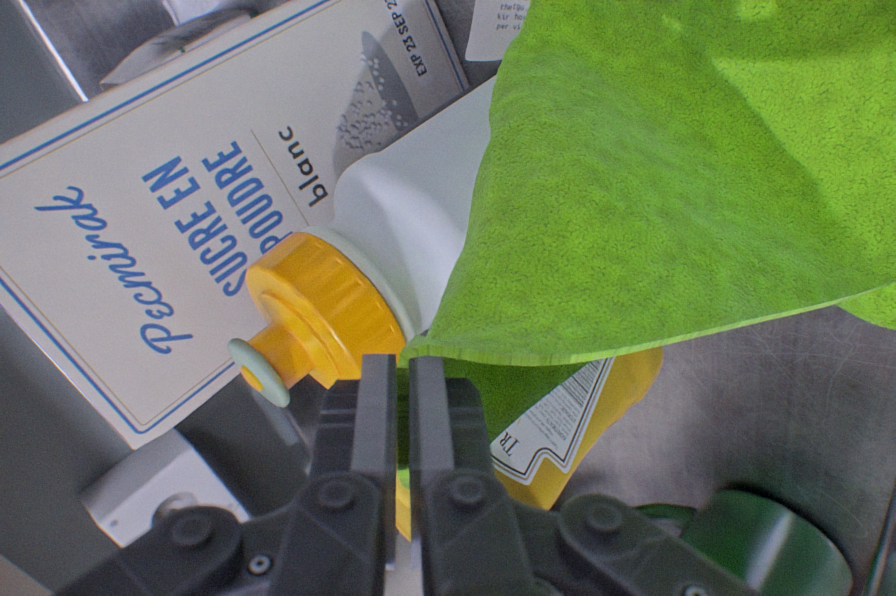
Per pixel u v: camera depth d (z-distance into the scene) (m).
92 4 0.397
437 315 0.150
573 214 0.154
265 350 0.176
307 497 0.093
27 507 0.475
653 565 0.084
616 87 0.200
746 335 0.262
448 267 0.185
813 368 0.249
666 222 0.164
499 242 0.152
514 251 0.149
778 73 0.177
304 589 0.079
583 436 0.224
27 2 0.374
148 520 0.497
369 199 0.189
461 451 0.110
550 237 0.150
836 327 0.231
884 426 0.244
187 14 0.419
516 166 0.166
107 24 0.405
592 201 0.158
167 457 0.504
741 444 0.308
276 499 0.645
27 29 0.392
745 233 0.173
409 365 0.126
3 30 0.384
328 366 0.181
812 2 0.165
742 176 0.189
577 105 0.183
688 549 0.086
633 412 0.354
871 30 0.163
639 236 0.157
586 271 0.147
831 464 0.275
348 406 0.120
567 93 0.187
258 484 0.623
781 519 0.306
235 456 0.594
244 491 0.613
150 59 0.343
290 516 0.089
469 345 0.130
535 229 0.151
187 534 0.084
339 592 0.079
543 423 0.220
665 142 0.191
